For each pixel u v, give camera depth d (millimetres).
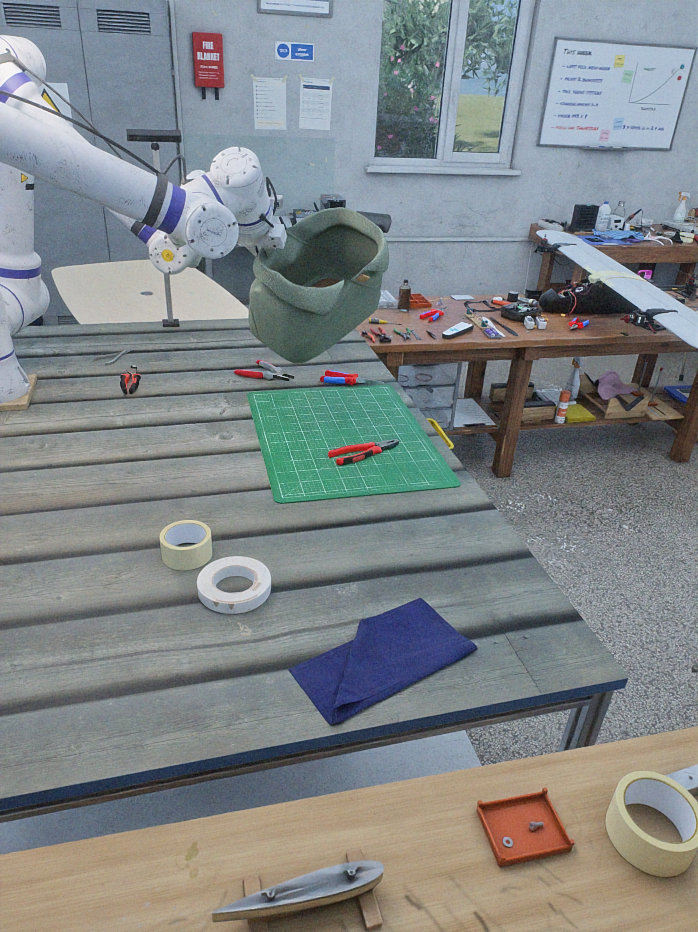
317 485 1577
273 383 2076
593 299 3122
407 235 5012
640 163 5139
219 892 717
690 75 4873
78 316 2730
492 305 3220
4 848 1398
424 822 795
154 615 1188
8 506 1450
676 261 4690
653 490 3210
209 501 1503
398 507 1519
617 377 3591
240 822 784
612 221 4922
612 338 2909
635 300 2829
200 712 1016
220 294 3082
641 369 3672
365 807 807
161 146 3897
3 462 1603
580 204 4822
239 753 961
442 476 1640
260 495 1534
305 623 1189
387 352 2702
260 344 2360
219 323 2528
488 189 4976
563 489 3178
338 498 1539
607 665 1138
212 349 2297
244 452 1700
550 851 761
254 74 4271
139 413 1858
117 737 971
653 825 805
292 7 4134
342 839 772
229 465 1642
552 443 3575
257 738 981
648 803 823
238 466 1640
